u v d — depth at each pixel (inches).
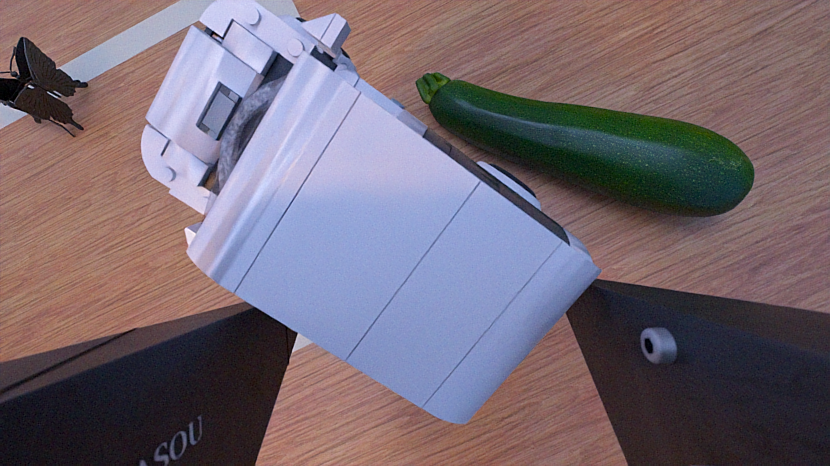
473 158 10.38
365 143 3.14
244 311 3.53
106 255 11.75
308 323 3.57
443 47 11.36
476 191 3.24
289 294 3.49
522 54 10.85
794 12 9.77
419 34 11.62
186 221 11.53
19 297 11.96
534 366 8.91
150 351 2.37
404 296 3.49
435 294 3.48
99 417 2.00
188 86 4.26
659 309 2.60
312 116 3.10
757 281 8.52
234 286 3.48
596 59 10.42
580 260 3.41
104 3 14.43
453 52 11.26
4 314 11.91
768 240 8.67
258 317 3.79
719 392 2.08
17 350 11.51
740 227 8.83
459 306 3.51
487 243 3.35
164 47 13.36
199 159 4.45
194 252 3.52
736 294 8.53
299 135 3.14
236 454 3.25
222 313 3.47
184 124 4.35
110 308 11.29
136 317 11.06
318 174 3.21
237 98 4.18
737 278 8.60
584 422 8.47
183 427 2.62
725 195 7.34
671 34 10.21
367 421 9.28
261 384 3.76
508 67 10.83
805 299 8.28
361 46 11.89
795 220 8.67
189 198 4.66
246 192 3.31
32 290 11.93
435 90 9.70
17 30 14.95
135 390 2.24
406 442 9.02
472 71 11.01
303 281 3.46
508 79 10.75
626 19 10.54
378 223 3.31
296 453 9.40
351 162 3.18
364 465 9.06
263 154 3.24
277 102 3.20
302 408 9.63
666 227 9.11
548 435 8.54
